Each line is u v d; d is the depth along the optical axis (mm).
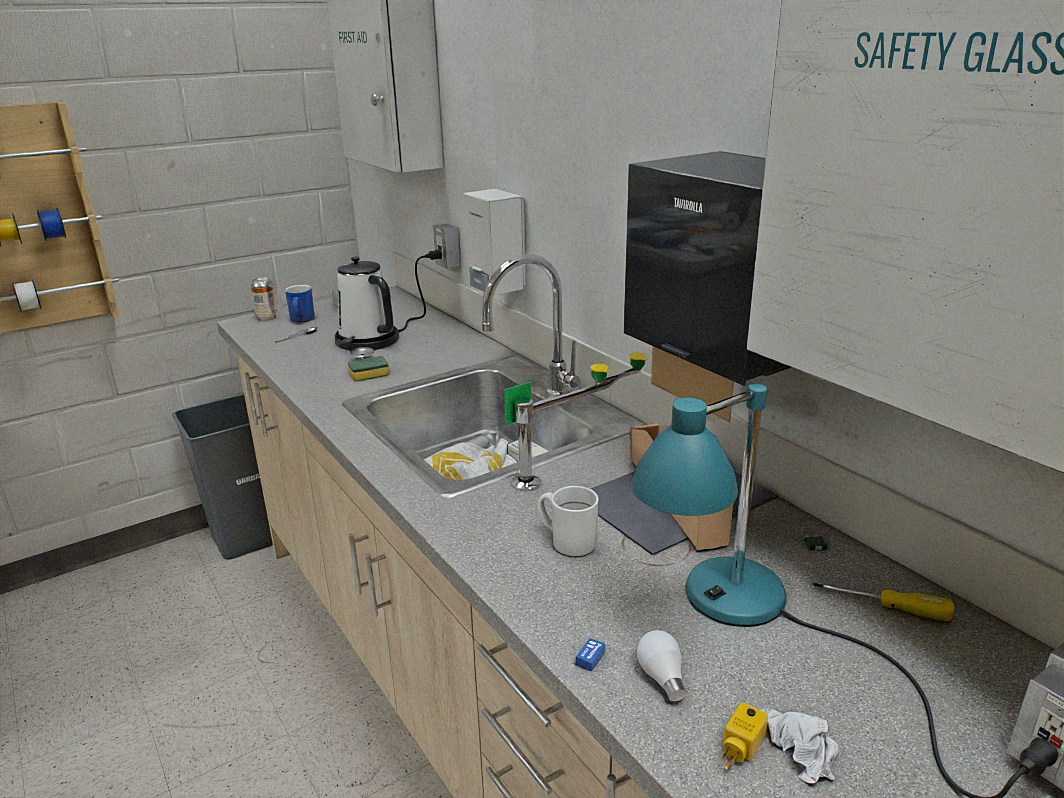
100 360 2668
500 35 1911
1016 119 778
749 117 1365
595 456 1674
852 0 886
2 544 2694
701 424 1037
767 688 1087
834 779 956
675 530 1418
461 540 1412
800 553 1358
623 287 1766
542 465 1645
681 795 940
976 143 815
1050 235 779
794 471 1467
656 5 1476
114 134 2468
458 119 2174
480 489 1565
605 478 1593
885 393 978
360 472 1636
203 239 2719
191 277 2739
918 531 1279
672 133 1524
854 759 981
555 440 1925
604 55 1627
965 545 1216
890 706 1055
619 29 1572
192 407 2844
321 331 2392
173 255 2683
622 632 1192
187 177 2625
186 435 2646
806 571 1314
